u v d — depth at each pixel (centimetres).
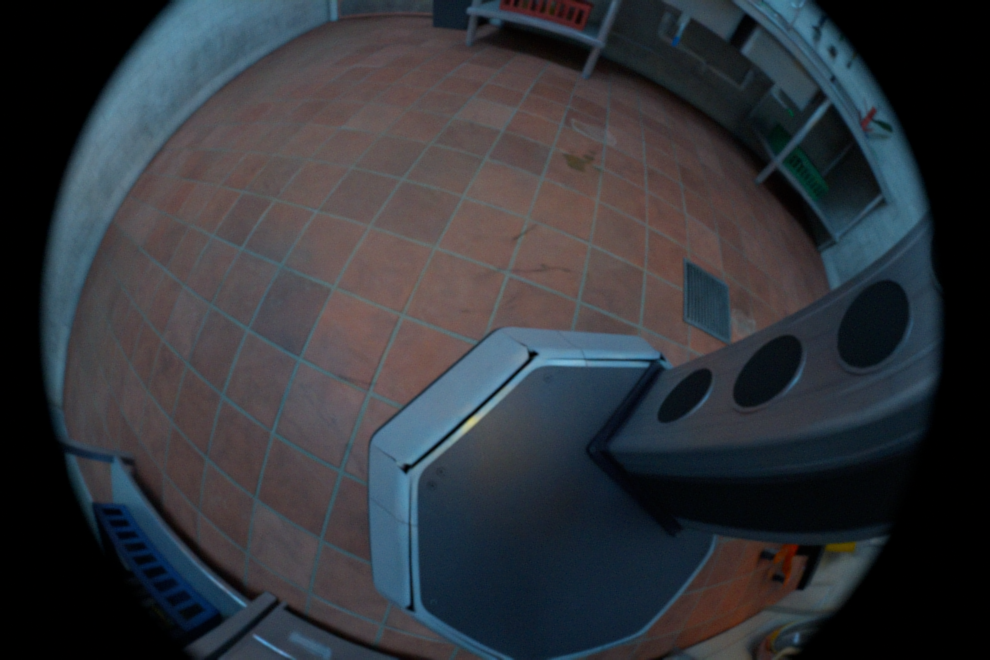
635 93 113.1
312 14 103.7
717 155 108.3
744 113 109.6
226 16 40.8
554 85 98.1
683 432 17.4
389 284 58.1
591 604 21.1
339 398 49.4
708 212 85.5
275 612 24.6
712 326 67.4
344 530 40.9
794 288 86.5
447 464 25.3
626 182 80.5
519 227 67.4
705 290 71.1
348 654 22.7
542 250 66.2
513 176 73.1
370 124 74.2
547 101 91.2
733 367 17.4
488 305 59.8
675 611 39.2
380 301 56.7
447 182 69.1
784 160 89.0
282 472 42.2
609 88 108.4
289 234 58.4
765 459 10.0
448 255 62.2
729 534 16.4
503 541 23.3
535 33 129.5
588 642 18.7
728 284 75.1
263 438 43.5
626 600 21.3
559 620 20.1
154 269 47.5
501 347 33.8
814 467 6.9
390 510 24.8
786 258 92.6
